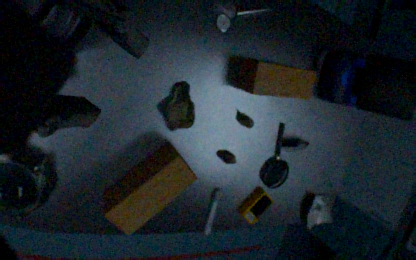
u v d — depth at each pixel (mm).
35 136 459
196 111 619
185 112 582
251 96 690
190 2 560
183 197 648
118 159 549
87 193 528
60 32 314
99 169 533
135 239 1559
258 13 629
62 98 107
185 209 658
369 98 677
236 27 627
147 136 572
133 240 1554
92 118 125
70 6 67
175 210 644
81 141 505
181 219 658
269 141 753
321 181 919
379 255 1669
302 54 750
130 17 100
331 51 751
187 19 564
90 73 490
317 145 865
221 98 646
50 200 491
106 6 84
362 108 688
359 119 961
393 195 1753
